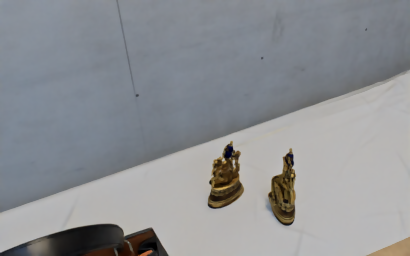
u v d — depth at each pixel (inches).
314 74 48.52
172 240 19.11
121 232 11.92
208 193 21.54
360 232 19.14
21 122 34.57
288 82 47.22
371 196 21.03
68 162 39.39
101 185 22.24
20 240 19.07
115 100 37.63
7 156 35.86
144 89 38.38
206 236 19.24
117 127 39.59
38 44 31.33
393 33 50.94
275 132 26.04
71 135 37.71
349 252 18.24
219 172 20.37
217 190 19.95
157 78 38.32
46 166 38.48
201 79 40.87
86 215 20.54
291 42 43.64
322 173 22.59
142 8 33.54
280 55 44.02
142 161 43.88
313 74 48.43
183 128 43.77
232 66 41.76
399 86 28.65
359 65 51.54
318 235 19.09
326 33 45.31
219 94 43.25
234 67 41.97
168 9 34.67
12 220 19.92
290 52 44.46
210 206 20.66
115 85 36.68
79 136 38.18
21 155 36.49
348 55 49.36
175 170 23.21
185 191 21.72
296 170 22.85
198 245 18.83
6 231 19.38
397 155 23.63
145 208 20.83
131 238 13.23
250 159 23.71
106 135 39.56
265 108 48.07
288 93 48.39
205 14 36.63
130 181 22.53
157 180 22.54
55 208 20.80
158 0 33.77
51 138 36.90
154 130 42.02
